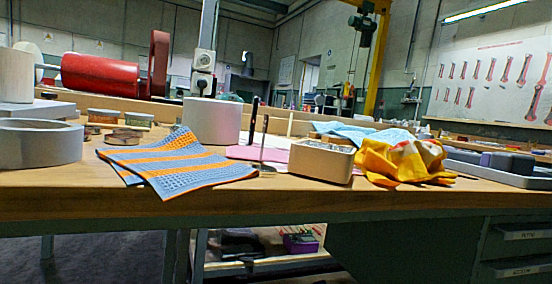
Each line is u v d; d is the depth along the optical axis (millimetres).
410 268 813
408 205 470
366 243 991
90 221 329
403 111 3566
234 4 7829
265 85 8252
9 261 1360
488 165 725
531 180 619
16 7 6120
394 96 3730
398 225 867
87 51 6708
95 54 6779
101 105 857
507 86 2494
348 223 1095
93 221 330
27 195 264
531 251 744
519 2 2277
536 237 681
